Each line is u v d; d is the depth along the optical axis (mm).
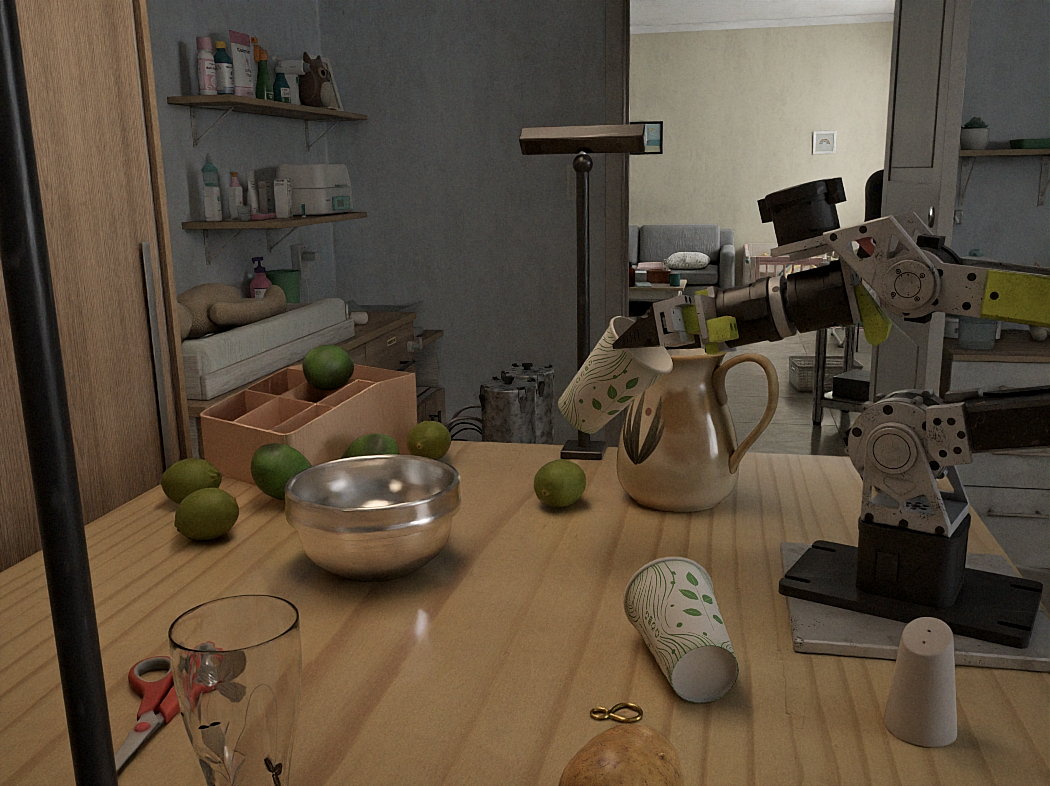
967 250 3132
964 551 863
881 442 827
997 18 2963
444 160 3423
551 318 3473
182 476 1160
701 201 9015
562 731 694
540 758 662
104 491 1261
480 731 696
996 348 2821
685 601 755
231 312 2168
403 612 888
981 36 2983
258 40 2773
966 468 2814
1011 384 2735
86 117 1204
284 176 2841
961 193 3094
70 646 425
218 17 2748
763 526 1085
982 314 764
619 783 528
